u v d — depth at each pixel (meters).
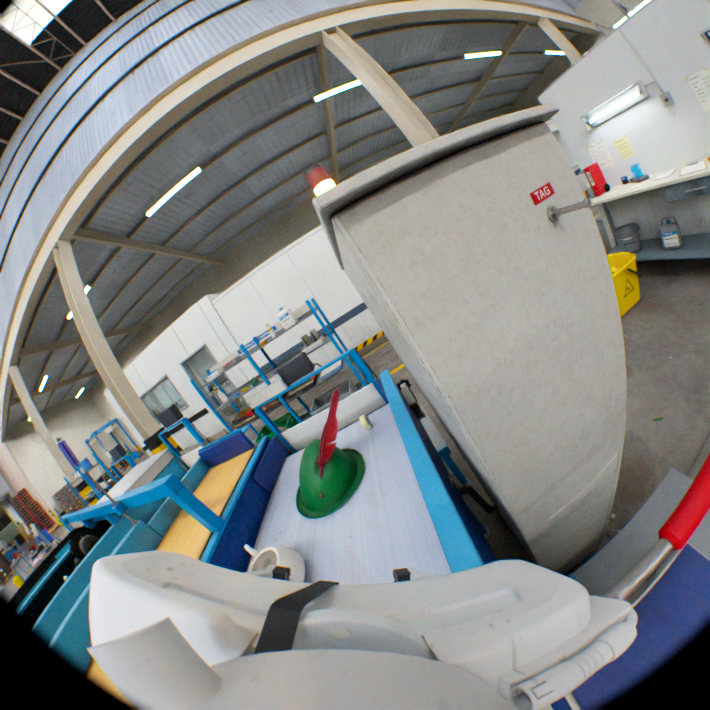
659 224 1.110
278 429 0.798
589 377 0.183
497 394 0.169
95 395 7.613
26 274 1.603
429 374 0.162
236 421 2.430
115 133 1.647
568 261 0.164
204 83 1.841
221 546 0.308
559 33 2.079
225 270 7.949
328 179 0.547
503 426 0.174
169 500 0.443
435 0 1.918
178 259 5.873
